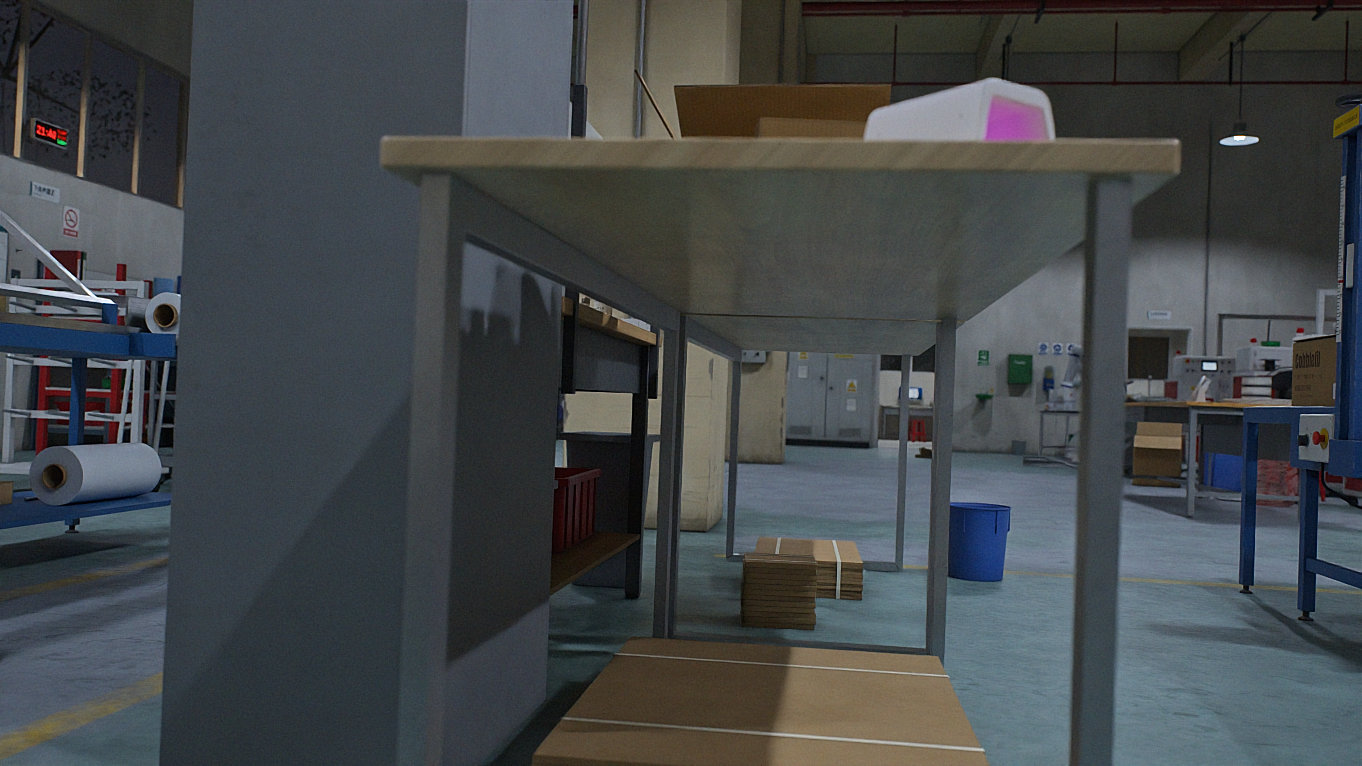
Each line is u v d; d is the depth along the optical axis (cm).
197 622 173.4
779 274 190.1
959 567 421.5
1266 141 1803.7
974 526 417.8
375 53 171.3
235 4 174.8
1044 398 1844.0
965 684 257.6
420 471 113.6
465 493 176.3
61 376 1002.2
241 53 174.4
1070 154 102.8
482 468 184.3
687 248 162.6
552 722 214.7
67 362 598.7
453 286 116.0
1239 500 924.5
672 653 230.4
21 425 955.5
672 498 275.8
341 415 170.8
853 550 398.2
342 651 170.0
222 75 174.8
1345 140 316.2
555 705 226.6
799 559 323.7
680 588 376.1
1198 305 1813.0
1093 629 104.0
